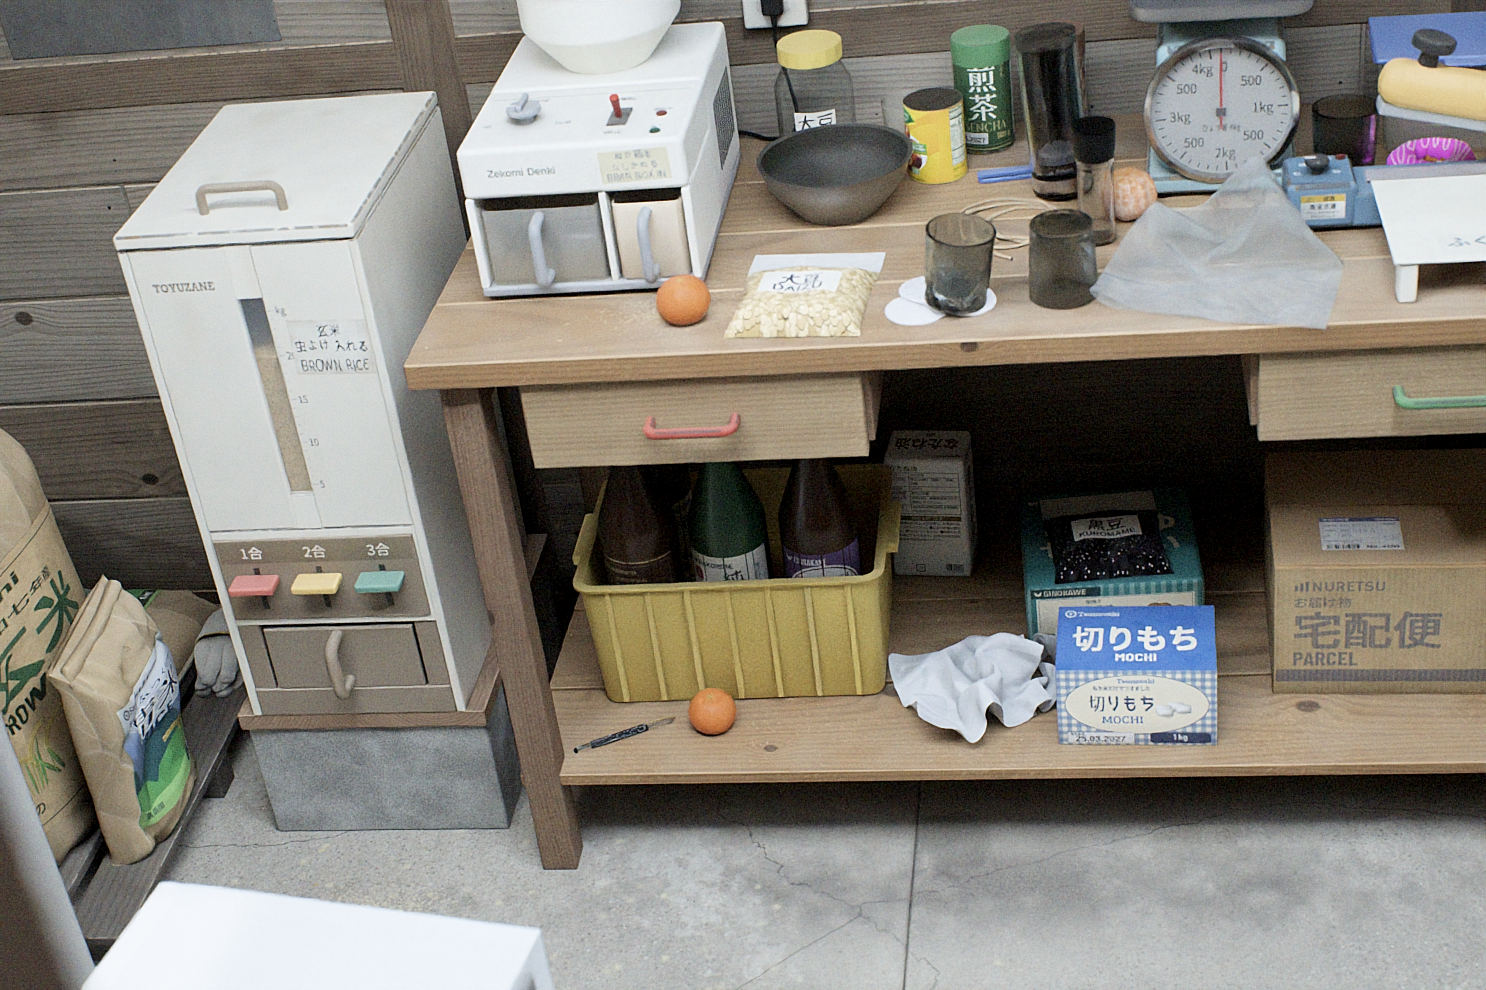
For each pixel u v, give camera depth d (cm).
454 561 287.5
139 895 288.7
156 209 263.0
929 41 287.1
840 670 289.7
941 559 312.1
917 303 247.9
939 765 277.8
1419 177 249.5
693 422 251.0
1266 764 270.6
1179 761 273.0
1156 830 286.2
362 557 277.8
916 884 282.7
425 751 295.9
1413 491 281.9
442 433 284.3
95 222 317.2
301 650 287.8
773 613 285.4
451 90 298.8
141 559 349.3
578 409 251.9
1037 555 298.0
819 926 278.2
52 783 289.5
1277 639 277.5
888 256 259.9
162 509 343.5
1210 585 304.4
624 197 259.4
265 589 278.1
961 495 305.5
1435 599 270.7
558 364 247.5
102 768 285.9
